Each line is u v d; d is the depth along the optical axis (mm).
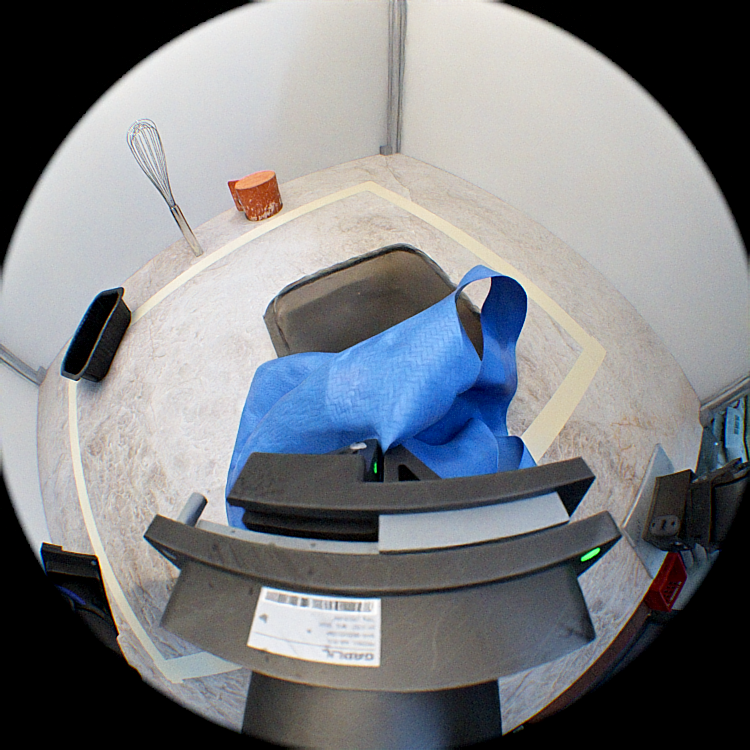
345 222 427
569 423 264
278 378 220
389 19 211
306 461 60
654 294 301
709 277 164
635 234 277
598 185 283
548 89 206
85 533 171
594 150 239
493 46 188
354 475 55
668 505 159
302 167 521
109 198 247
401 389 102
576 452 247
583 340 317
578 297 357
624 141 175
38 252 159
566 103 205
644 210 231
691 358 263
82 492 200
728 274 118
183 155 308
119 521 196
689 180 108
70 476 207
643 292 323
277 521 54
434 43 250
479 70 262
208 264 392
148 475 232
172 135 255
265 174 395
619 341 319
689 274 206
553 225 429
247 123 342
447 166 540
